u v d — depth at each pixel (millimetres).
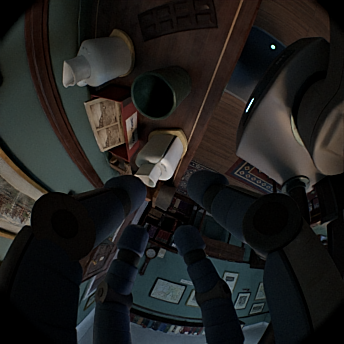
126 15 94
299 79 84
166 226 2262
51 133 201
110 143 343
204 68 157
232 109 883
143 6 79
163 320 1024
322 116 61
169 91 207
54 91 151
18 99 70
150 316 1058
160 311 1218
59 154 253
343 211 69
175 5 73
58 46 87
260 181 1333
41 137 173
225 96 826
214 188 63
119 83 227
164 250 1809
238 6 52
